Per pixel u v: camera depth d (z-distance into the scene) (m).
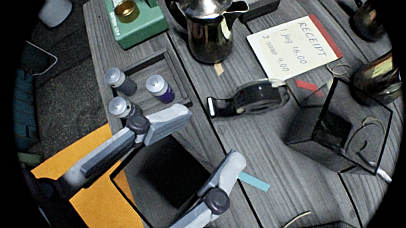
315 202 0.207
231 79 0.261
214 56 0.240
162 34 0.293
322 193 0.209
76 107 1.176
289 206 0.209
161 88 0.207
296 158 0.224
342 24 0.269
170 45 0.286
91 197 0.377
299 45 0.256
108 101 0.270
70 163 0.402
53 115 1.181
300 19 0.268
